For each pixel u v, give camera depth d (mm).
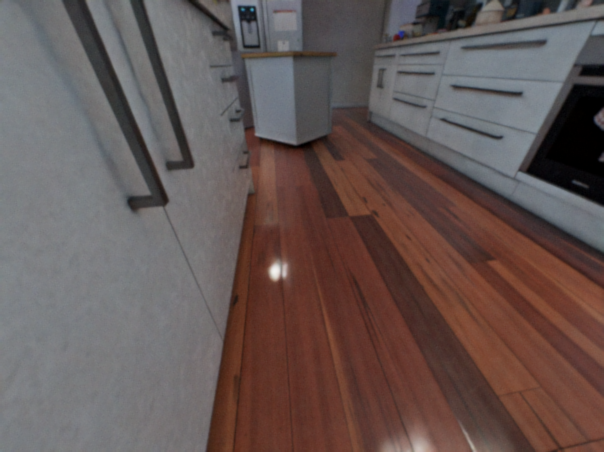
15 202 157
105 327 222
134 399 251
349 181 1706
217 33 787
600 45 943
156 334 302
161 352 310
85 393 195
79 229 204
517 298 849
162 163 362
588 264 983
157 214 333
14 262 153
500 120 1399
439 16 2330
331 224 1256
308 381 638
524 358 678
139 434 253
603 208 987
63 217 190
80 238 204
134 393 252
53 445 166
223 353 704
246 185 1228
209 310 507
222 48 937
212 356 494
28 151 169
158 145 355
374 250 1077
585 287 885
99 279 220
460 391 613
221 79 860
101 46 197
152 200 274
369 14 3736
